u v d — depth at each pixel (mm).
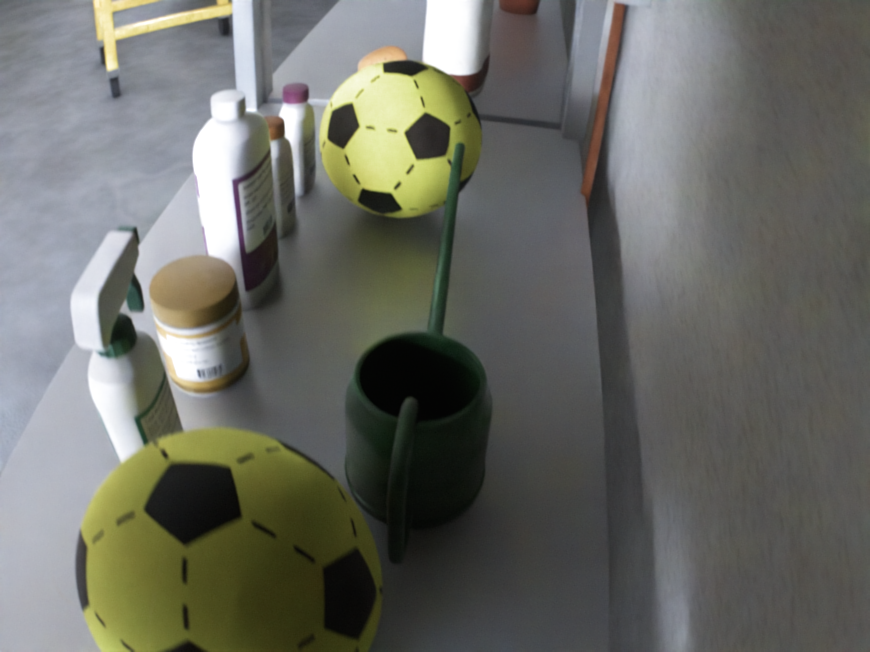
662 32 776
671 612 515
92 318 423
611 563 751
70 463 580
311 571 351
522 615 514
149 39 2130
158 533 332
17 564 491
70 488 559
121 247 457
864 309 298
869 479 271
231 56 1980
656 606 557
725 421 480
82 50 2081
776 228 422
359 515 418
